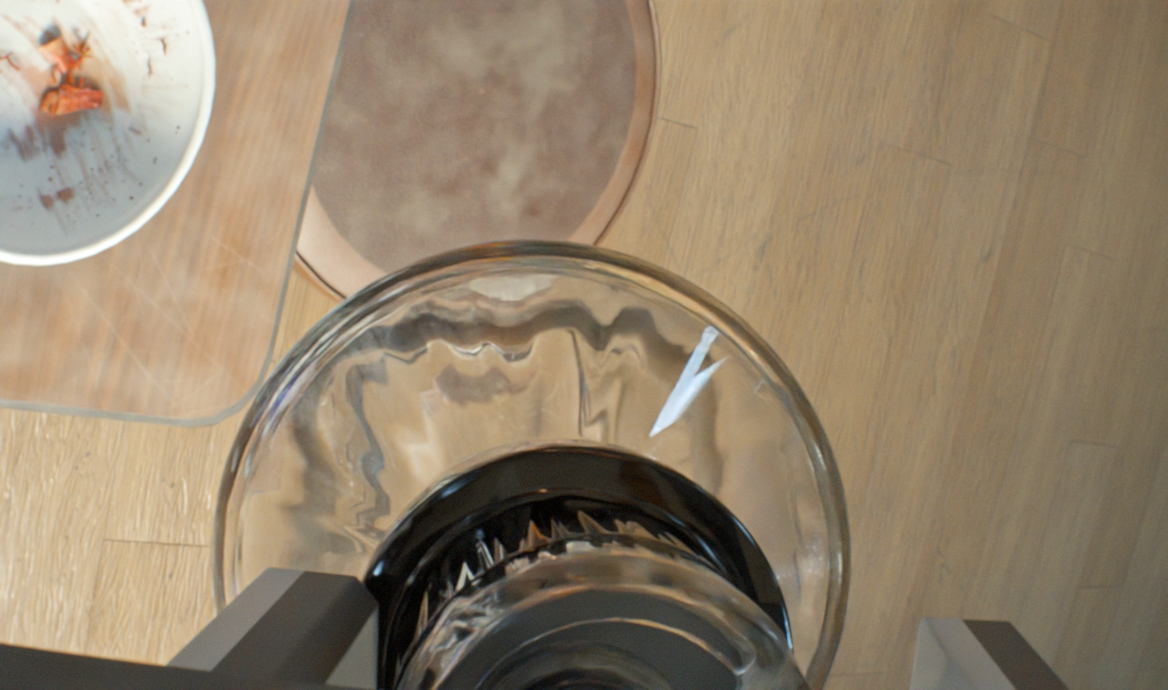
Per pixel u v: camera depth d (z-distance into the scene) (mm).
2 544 1426
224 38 683
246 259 716
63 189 634
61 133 637
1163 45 2348
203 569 1566
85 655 63
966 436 2255
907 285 2097
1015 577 2425
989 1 2070
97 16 633
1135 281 2438
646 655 107
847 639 2204
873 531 2178
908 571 2250
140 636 1539
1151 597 2722
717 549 132
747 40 1829
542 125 1129
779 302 1960
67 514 1461
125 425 1479
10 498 1422
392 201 1072
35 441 1425
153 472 1508
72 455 1452
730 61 1821
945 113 2066
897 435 2159
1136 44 2301
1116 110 2304
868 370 2090
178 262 696
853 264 2024
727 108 1835
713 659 110
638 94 1179
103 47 639
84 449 1458
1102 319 2403
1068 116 2232
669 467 133
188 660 98
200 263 703
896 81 1995
